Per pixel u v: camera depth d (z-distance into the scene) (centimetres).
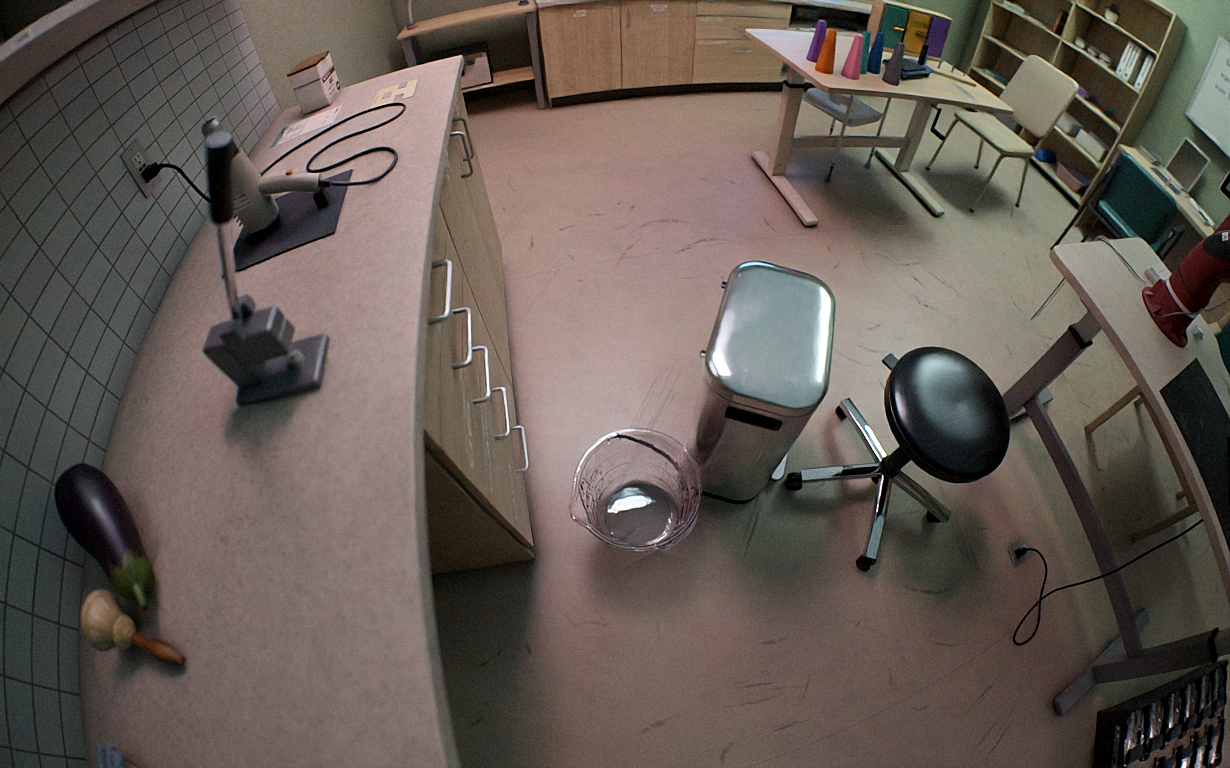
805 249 194.5
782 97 187.0
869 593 113.7
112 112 40.1
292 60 111.2
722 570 120.4
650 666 105.5
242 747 24.0
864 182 229.0
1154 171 150.1
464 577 118.6
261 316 42.4
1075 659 88.5
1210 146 117.5
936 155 233.4
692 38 249.2
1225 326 85.2
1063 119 225.6
